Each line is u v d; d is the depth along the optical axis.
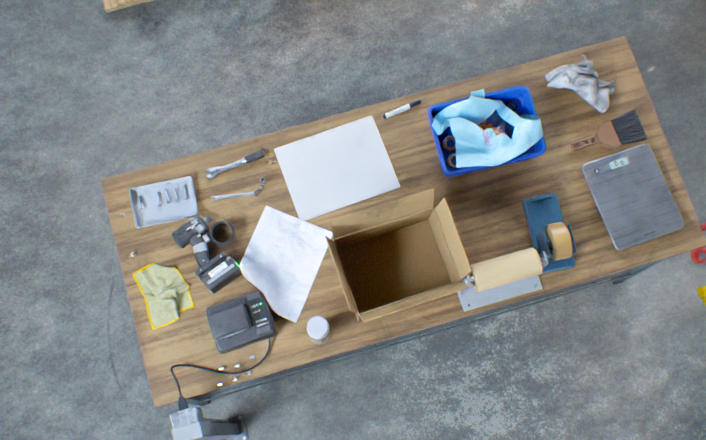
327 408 3.616
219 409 3.612
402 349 3.674
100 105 3.907
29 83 3.928
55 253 3.754
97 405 3.612
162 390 2.815
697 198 3.832
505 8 4.029
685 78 3.959
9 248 3.757
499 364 3.663
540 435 3.599
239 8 4.018
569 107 3.044
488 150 2.950
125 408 3.610
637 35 4.004
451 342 3.682
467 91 3.054
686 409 3.627
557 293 3.502
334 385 3.638
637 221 2.930
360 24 4.005
